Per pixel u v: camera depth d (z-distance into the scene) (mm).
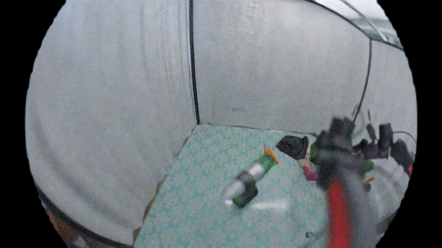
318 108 701
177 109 651
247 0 438
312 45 498
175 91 606
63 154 89
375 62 265
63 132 97
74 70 106
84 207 114
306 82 637
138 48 291
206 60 692
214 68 713
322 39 447
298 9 394
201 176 561
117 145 274
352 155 140
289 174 542
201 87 791
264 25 511
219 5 484
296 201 412
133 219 281
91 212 132
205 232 337
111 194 226
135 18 225
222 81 743
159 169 504
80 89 138
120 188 276
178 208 415
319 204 365
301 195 431
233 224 365
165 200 438
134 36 259
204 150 709
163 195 458
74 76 111
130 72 303
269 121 837
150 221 341
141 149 395
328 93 621
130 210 288
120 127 294
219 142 767
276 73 646
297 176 524
